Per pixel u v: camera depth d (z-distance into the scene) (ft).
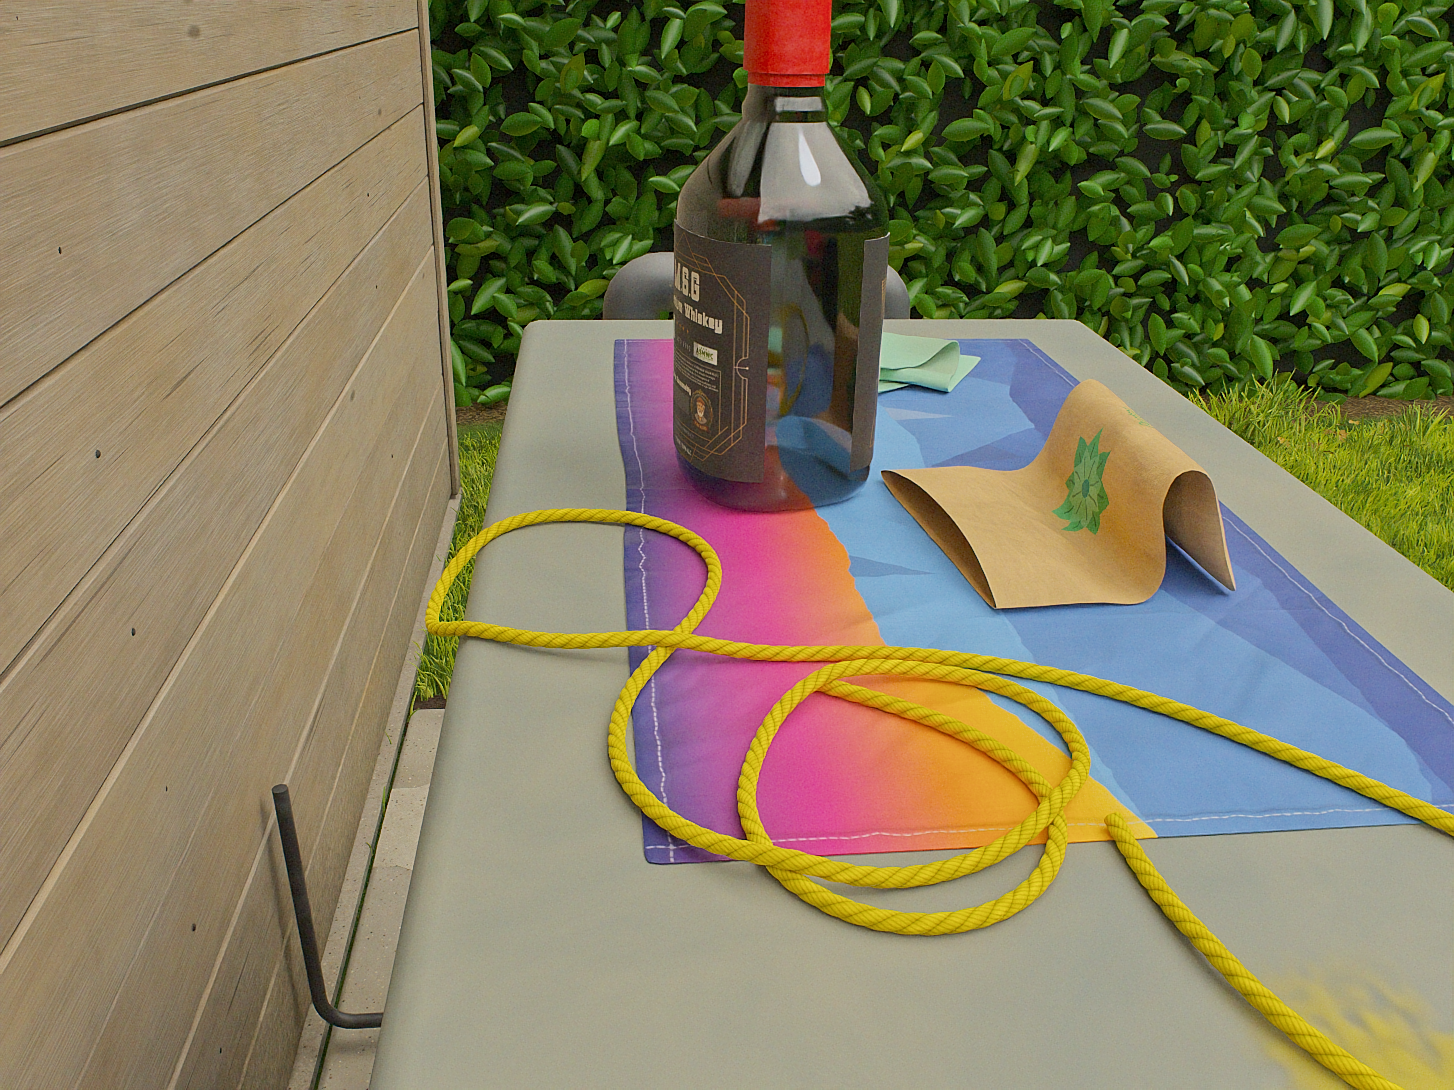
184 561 2.890
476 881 1.087
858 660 1.383
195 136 3.005
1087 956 1.019
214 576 3.110
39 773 2.125
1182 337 10.324
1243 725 1.338
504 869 1.103
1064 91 9.239
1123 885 1.101
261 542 3.528
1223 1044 0.935
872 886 1.078
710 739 1.292
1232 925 1.056
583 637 1.433
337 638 4.521
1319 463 8.773
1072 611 1.575
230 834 3.197
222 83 3.274
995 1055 0.922
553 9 8.909
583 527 1.790
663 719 1.325
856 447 1.829
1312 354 10.608
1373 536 1.834
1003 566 1.603
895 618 1.547
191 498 2.947
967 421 2.250
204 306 3.071
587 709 1.347
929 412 2.292
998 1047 0.929
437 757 1.287
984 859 1.103
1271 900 1.086
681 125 9.048
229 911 3.172
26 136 2.118
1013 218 9.631
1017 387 2.448
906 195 9.595
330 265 4.513
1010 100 9.249
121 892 2.459
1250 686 1.414
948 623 1.538
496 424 9.438
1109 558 1.695
